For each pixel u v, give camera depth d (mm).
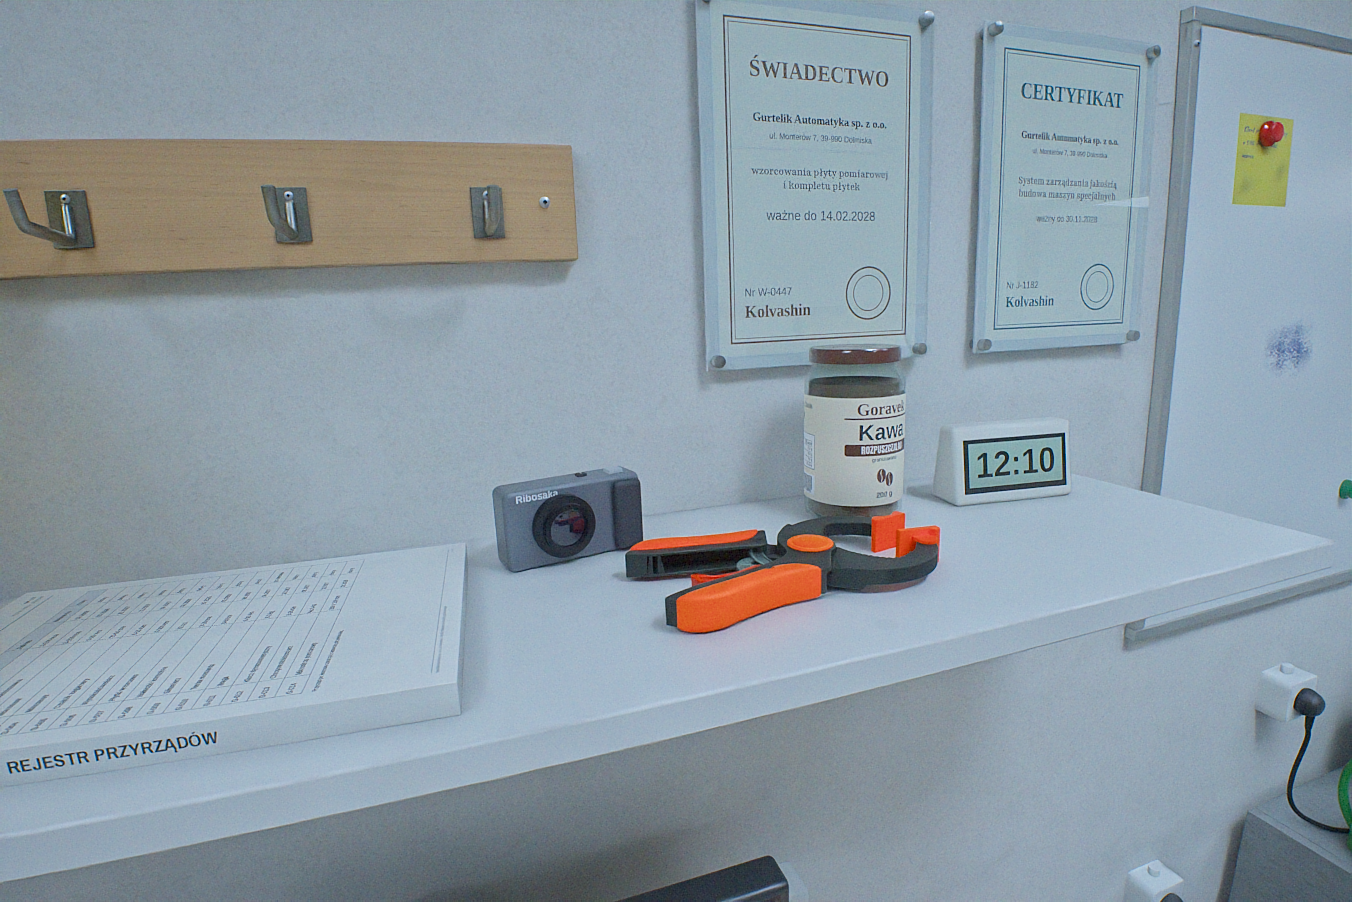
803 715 733
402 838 614
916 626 394
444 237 519
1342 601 1040
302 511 538
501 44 522
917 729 790
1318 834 965
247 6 466
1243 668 982
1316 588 981
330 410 532
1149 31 717
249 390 511
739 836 736
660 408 618
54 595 439
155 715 298
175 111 464
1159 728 941
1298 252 840
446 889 637
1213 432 846
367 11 490
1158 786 967
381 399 542
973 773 834
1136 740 929
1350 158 843
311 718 305
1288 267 838
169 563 514
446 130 521
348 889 607
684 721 335
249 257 480
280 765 289
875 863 810
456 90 518
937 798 822
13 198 376
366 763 290
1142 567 461
